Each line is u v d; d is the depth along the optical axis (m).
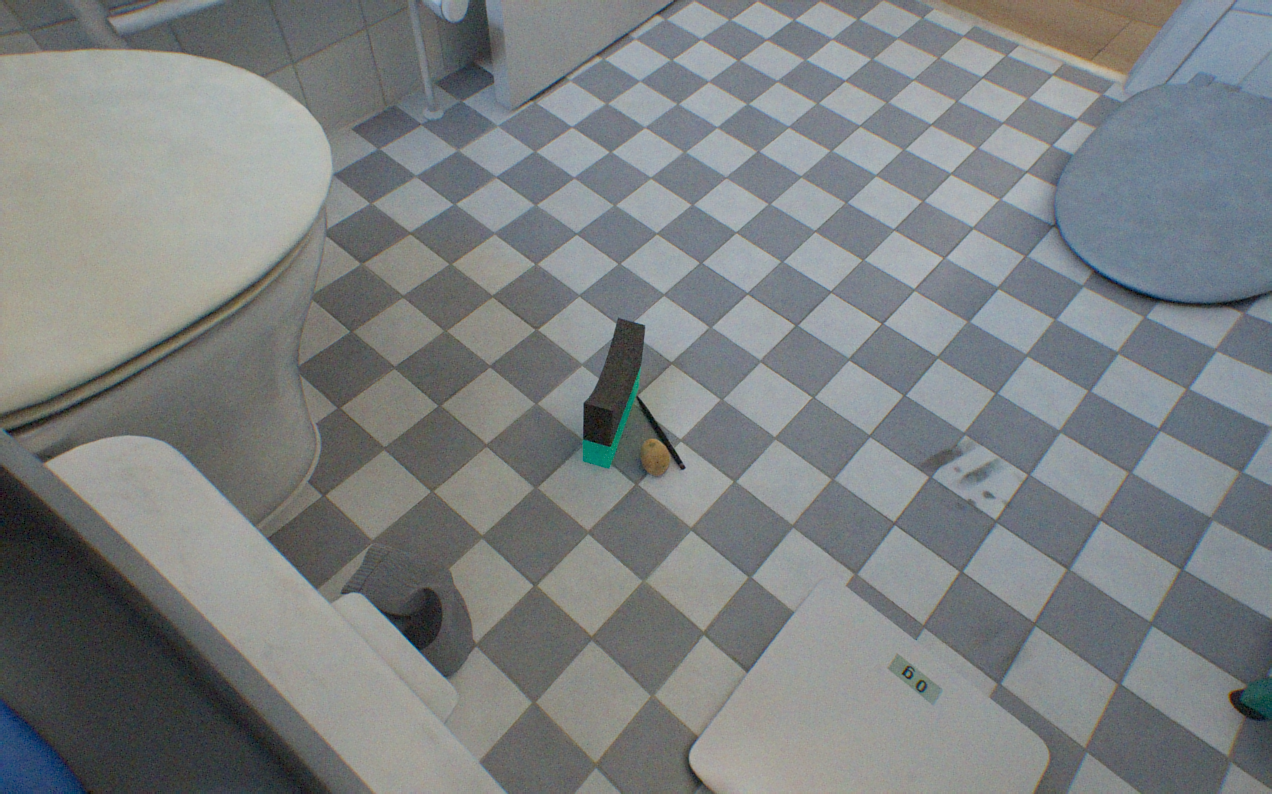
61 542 0.394
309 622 0.390
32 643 0.373
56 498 0.296
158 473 0.429
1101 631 1.033
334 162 1.440
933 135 1.569
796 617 0.994
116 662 0.369
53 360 0.634
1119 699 0.989
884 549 1.077
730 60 1.675
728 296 1.316
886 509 1.111
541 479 1.108
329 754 0.253
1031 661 1.006
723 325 1.281
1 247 0.688
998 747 0.926
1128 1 1.824
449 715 0.379
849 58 1.697
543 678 0.961
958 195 1.478
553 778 0.903
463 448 1.129
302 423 1.033
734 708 0.930
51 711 0.358
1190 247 1.350
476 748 0.916
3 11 1.059
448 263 1.325
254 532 0.419
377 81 1.483
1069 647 1.020
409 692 0.380
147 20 1.053
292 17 1.296
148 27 1.058
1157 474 1.166
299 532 1.048
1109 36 1.758
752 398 1.204
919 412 1.205
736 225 1.409
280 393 0.928
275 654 0.378
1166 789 0.942
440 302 1.276
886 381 1.234
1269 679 0.965
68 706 0.359
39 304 0.659
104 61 0.832
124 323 0.658
